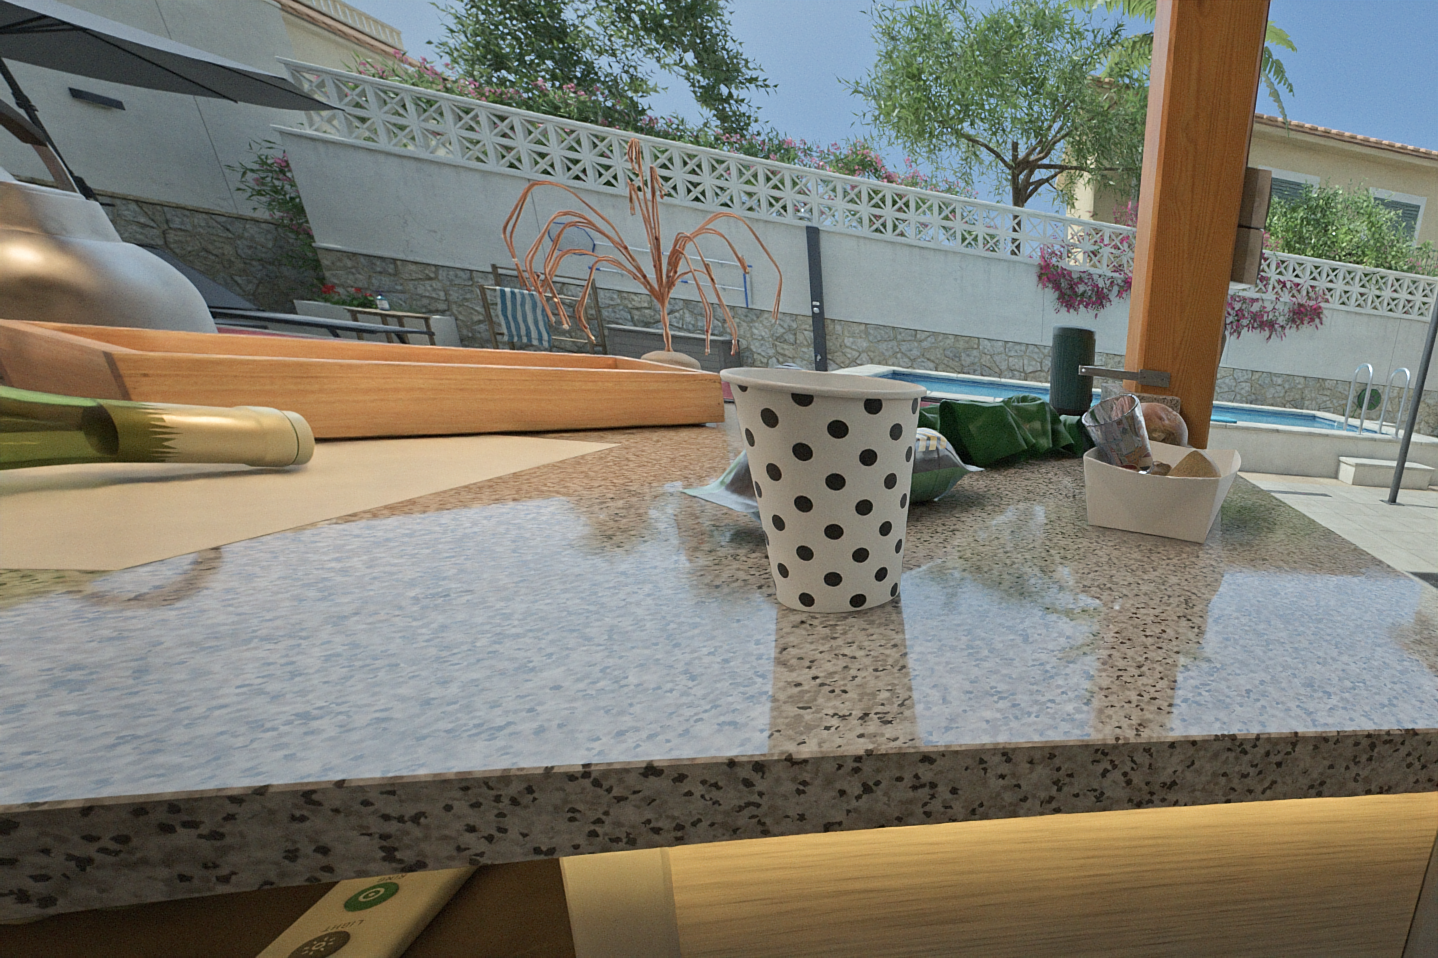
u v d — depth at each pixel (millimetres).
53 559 252
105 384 377
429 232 7627
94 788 155
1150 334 997
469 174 7538
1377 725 234
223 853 160
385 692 194
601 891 214
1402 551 4097
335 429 431
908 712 209
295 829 162
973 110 9238
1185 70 894
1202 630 298
